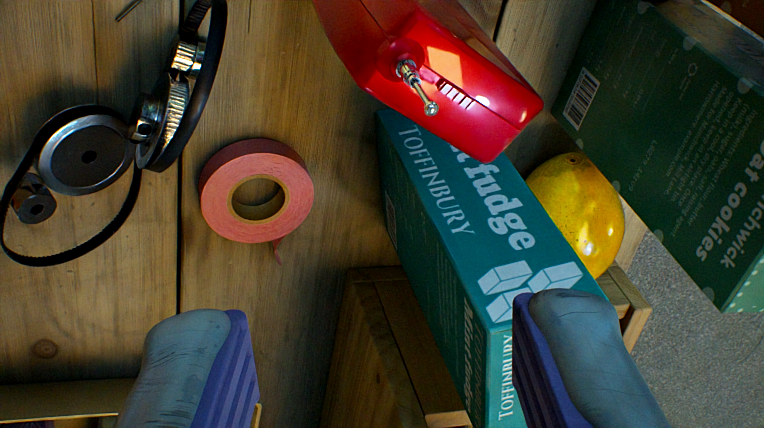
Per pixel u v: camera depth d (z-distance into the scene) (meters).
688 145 0.309
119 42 0.321
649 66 0.332
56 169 0.322
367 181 0.399
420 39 0.229
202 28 0.326
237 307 0.429
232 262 0.408
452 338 0.318
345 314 0.439
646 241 1.917
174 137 0.290
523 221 0.303
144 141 0.319
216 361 0.098
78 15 0.310
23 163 0.318
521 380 0.107
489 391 0.281
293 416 0.500
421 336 0.398
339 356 0.454
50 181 0.324
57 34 0.312
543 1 0.361
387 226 0.412
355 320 0.419
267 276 0.421
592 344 0.095
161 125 0.304
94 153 0.332
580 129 0.377
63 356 0.418
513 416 0.295
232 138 0.363
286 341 0.456
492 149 0.261
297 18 0.335
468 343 0.292
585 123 0.373
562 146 0.419
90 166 0.332
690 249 0.306
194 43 0.325
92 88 0.330
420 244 0.338
